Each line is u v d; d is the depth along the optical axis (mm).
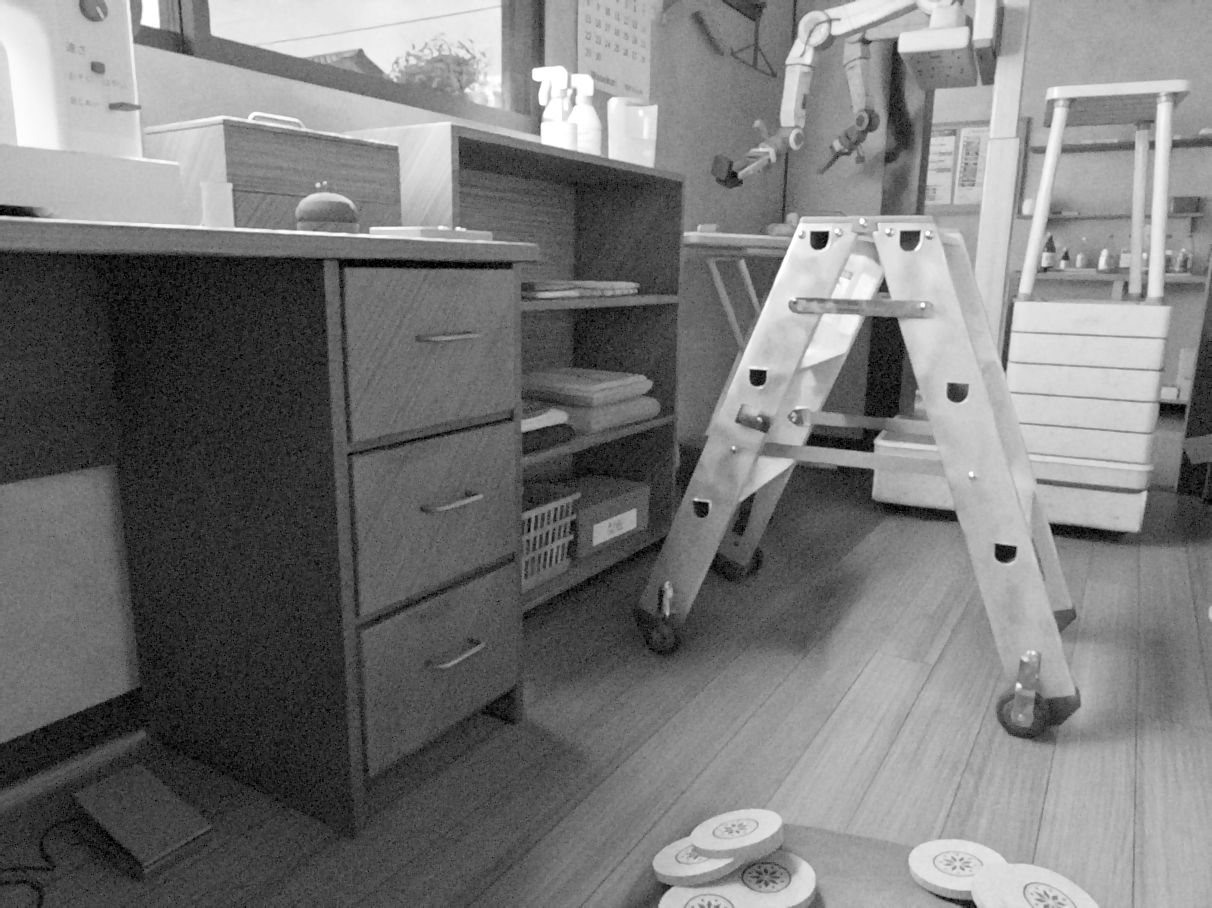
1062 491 2278
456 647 1175
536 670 1514
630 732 1317
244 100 1334
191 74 1256
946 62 2352
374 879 992
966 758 1260
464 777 1194
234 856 1026
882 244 1317
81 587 1213
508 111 1920
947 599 1874
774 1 3016
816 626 1721
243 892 967
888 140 3082
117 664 1272
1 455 1050
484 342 1145
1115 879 1011
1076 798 1167
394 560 1051
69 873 991
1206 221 4436
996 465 1301
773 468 1783
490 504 1200
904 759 1256
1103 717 1383
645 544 2027
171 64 1229
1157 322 2131
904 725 1350
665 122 2465
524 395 1885
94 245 691
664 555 1587
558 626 1701
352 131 1519
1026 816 1127
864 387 3288
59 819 1087
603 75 2151
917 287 1306
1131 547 2253
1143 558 2167
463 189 1770
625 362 2119
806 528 2374
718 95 2733
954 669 1544
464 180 1769
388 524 1035
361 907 949
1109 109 2295
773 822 931
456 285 1085
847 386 3321
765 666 1544
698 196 2701
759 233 3159
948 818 1121
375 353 983
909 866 956
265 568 1057
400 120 1612
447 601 1147
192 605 1155
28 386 1066
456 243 1053
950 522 2453
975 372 1290
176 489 1127
